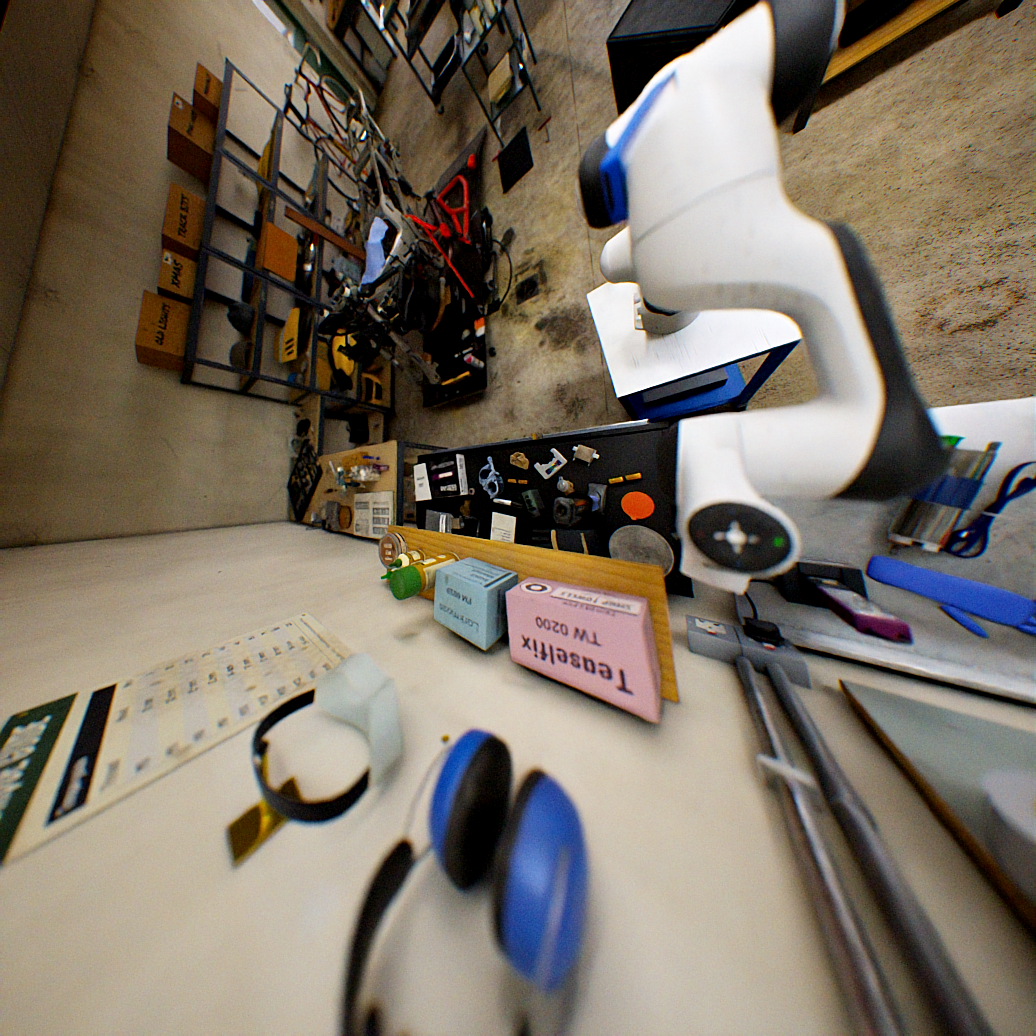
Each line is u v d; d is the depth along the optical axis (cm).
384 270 150.4
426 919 20.0
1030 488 40.4
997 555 41.9
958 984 15.9
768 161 21.4
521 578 57.7
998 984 17.1
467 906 20.6
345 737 34.7
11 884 22.1
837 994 16.9
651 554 70.7
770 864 22.7
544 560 54.6
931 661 43.9
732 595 76.7
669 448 31.2
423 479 128.7
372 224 164.6
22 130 144.4
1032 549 40.3
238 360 205.5
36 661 51.0
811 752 30.0
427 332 194.6
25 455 161.0
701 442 28.7
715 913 20.1
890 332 20.3
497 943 16.8
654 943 18.8
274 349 268.4
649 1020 16.1
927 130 94.6
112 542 167.6
